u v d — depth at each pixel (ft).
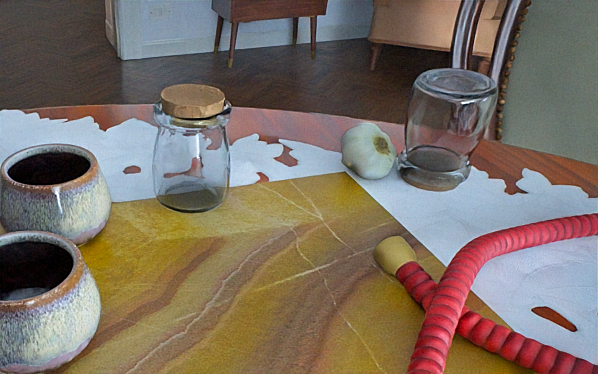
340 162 1.678
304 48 10.736
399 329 1.116
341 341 1.092
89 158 1.318
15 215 1.246
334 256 1.306
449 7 8.568
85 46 11.028
